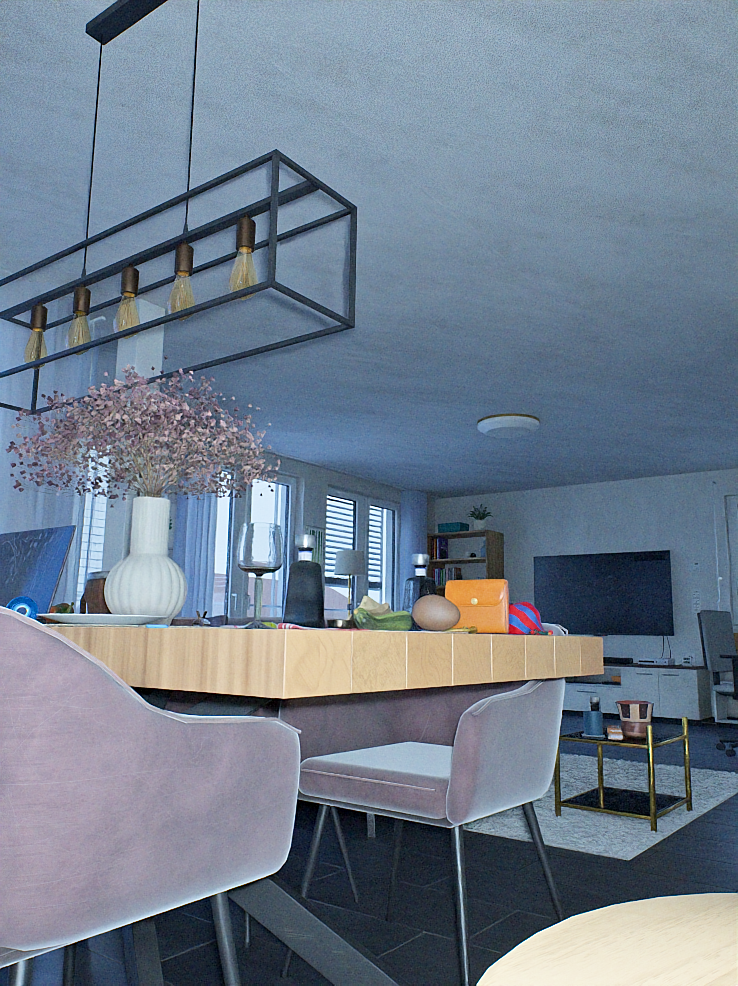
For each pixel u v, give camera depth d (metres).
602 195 2.985
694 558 7.744
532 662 1.364
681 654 7.689
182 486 2.109
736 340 4.399
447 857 2.757
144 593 1.716
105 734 0.944
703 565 7.685
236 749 1.116
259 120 2.583
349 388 5.362
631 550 8.123
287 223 3.224
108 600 1.745
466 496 9.390
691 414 5.847
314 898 2.308
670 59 2.287
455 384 5.239
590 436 6.527
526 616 1.647
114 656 1.054
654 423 6.105
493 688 2.075
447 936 2.035
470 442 6.795
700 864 2.738
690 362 4.756
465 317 4.138
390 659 1.032
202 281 3.769
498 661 1.267
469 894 2.368
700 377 5.024
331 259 3.525
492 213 3.122
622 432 6.385
